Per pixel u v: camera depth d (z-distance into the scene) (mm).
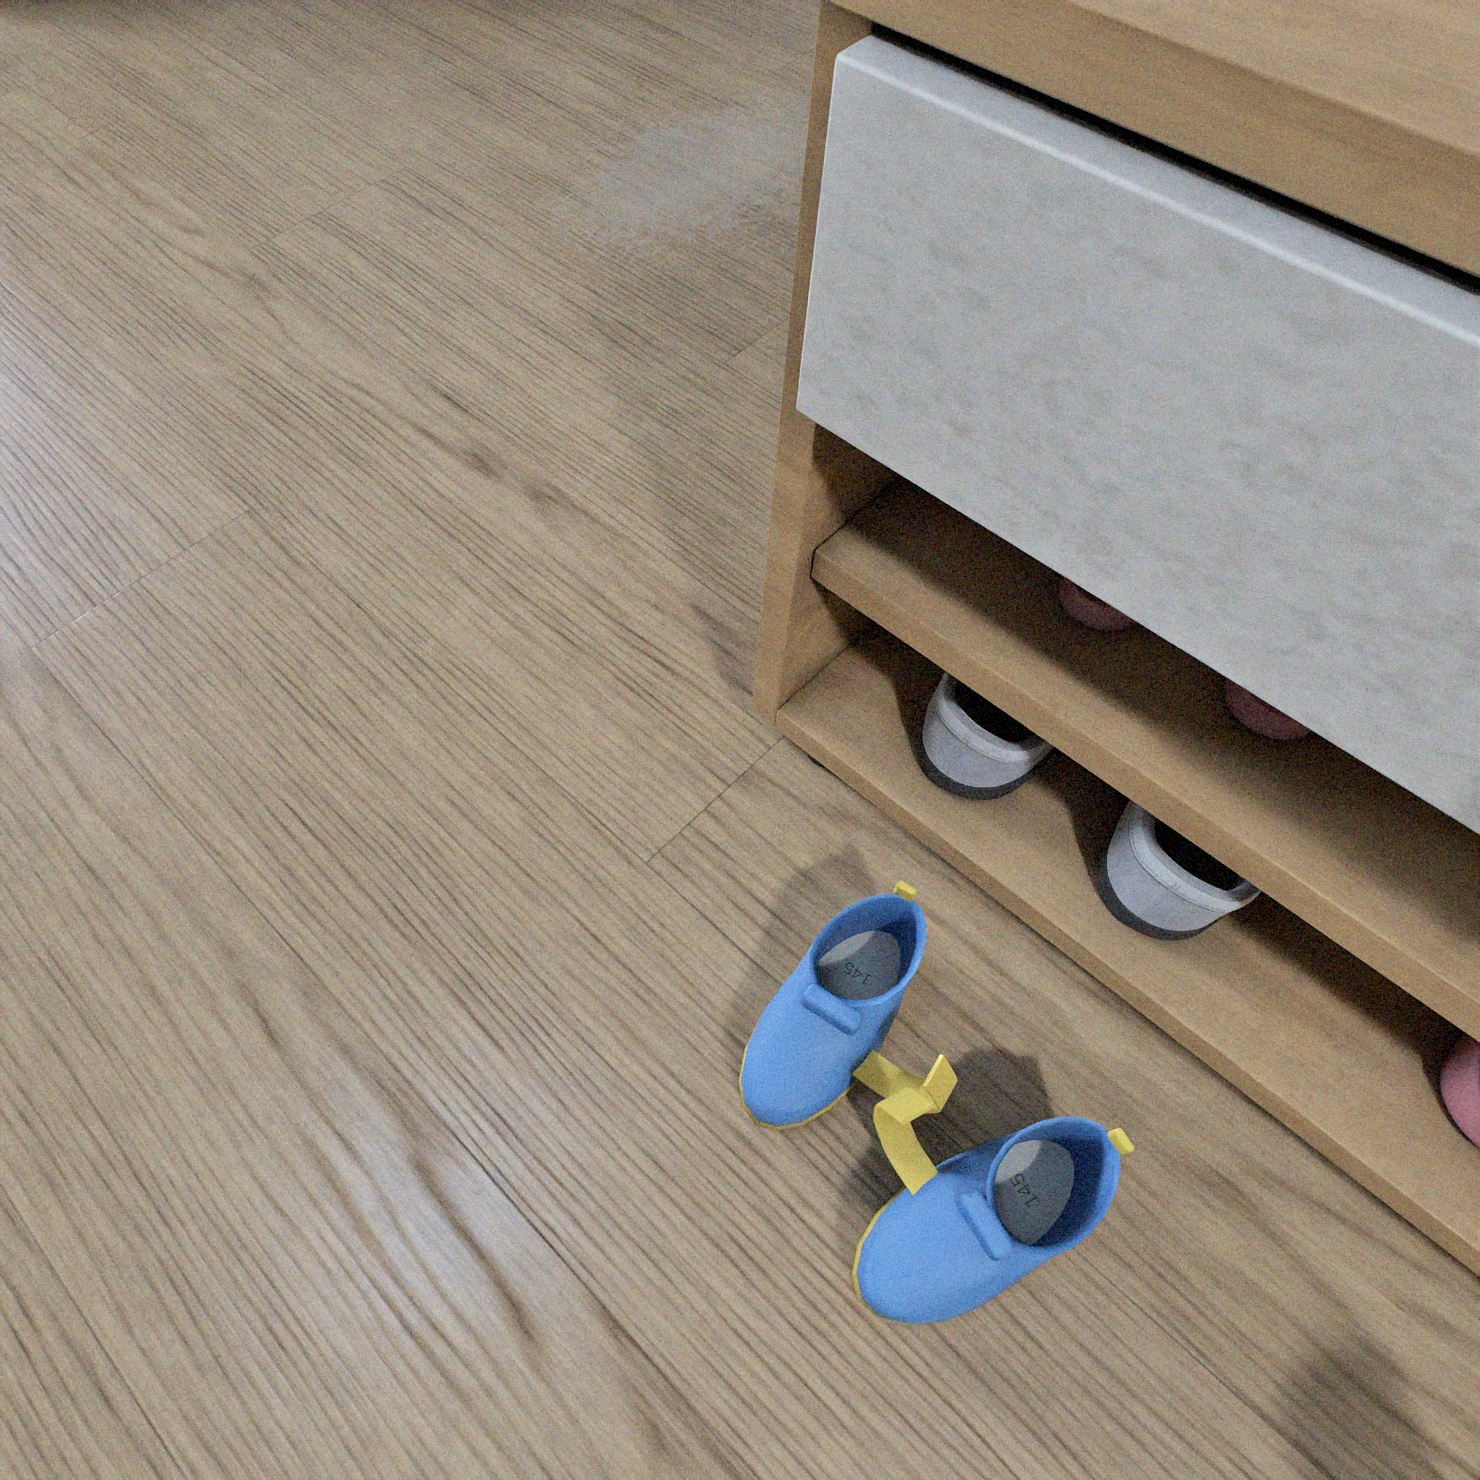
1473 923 362
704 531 730
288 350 840
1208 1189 505
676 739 643
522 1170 516
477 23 1106
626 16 1108
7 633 697
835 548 456
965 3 233
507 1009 558
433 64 1065
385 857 606
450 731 649
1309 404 227
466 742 645
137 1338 482
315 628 693
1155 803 402
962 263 267
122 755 645
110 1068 546
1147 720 408
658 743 642
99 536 740
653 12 1111
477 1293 489
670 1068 540
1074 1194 484
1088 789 540
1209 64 206
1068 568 312
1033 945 570
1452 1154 446
